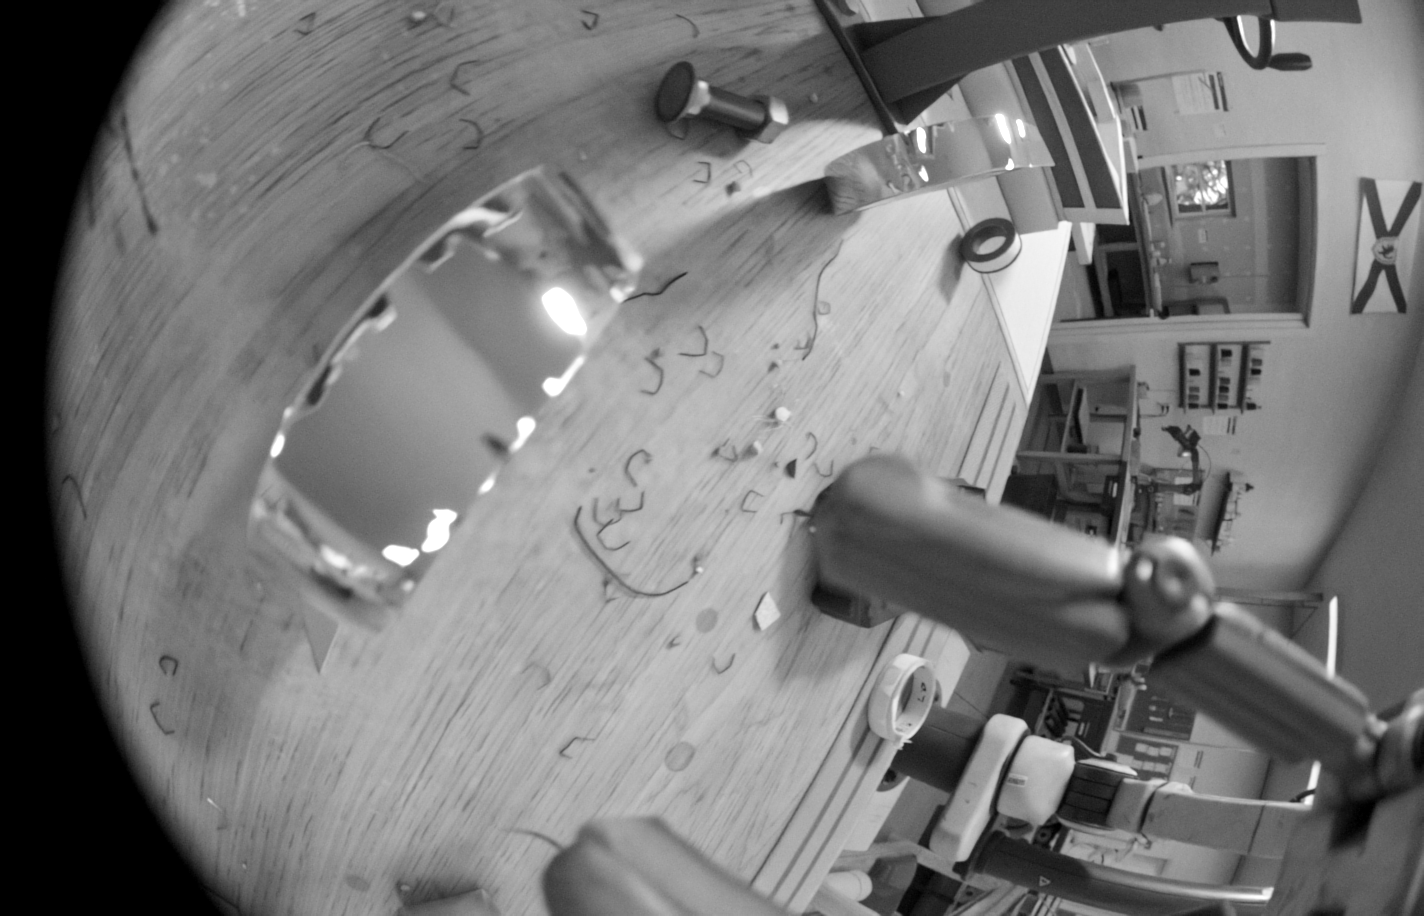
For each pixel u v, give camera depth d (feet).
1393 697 3.653
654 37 0.495
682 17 0.518
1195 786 10.167
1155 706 13.254
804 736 0.752
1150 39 4.731
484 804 0.325
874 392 0.896
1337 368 6.431
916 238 1.019
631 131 0.494
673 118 0.492
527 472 0.425
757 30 0.634
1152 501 11.028
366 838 0.188
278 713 0.164
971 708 8.754
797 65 0.713
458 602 0.357
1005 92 1.188
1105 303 17.637
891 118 0.903
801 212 0.735
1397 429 5.802
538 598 0.427
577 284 0.186
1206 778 10.130
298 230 0.217
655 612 0.542
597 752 0.455
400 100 0.270
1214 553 12.835
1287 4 0.314
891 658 0.957
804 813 0.740
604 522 0.496
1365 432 6.707
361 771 0.222
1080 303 15.871
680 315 0.573
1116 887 0.836
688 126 0.558
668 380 0.563
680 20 0.521
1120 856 6.804
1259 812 0.533
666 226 0.548
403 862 0.211
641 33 0.478
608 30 0.441
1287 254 12.981
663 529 0.557
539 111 0.399
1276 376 7.602
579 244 0.194
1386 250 4.221
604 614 0.488
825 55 0.770
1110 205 1.322
